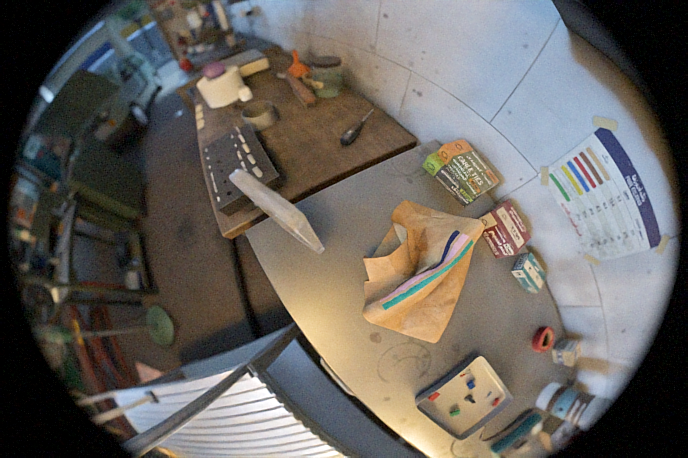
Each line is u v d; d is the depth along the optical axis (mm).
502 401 152
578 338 155
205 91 412
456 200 311
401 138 414
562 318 210
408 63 284
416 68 280
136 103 1475
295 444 215
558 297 222
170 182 1381
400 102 391
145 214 1221
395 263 213
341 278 263
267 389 295
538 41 72
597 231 124
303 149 398
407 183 321
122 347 722
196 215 1254
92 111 887
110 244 878
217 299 1032
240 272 1080
